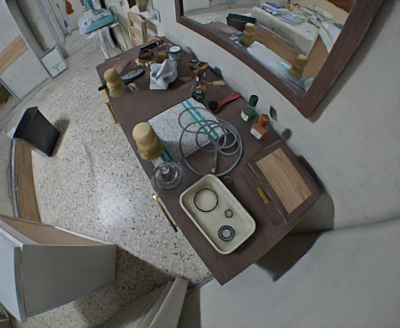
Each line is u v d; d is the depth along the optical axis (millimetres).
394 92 160
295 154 561
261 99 564
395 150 207
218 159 537
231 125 578
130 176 1415
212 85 661
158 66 648
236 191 499
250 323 358
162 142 554
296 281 423
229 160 536
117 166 1450
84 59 2208
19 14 830
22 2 742
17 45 1101
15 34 937
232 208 473
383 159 248
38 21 1295
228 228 447
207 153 544
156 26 865
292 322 258
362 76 214
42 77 1898
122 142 1542
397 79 140
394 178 228
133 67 723
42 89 2001
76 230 1215
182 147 547
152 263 1151
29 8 951
